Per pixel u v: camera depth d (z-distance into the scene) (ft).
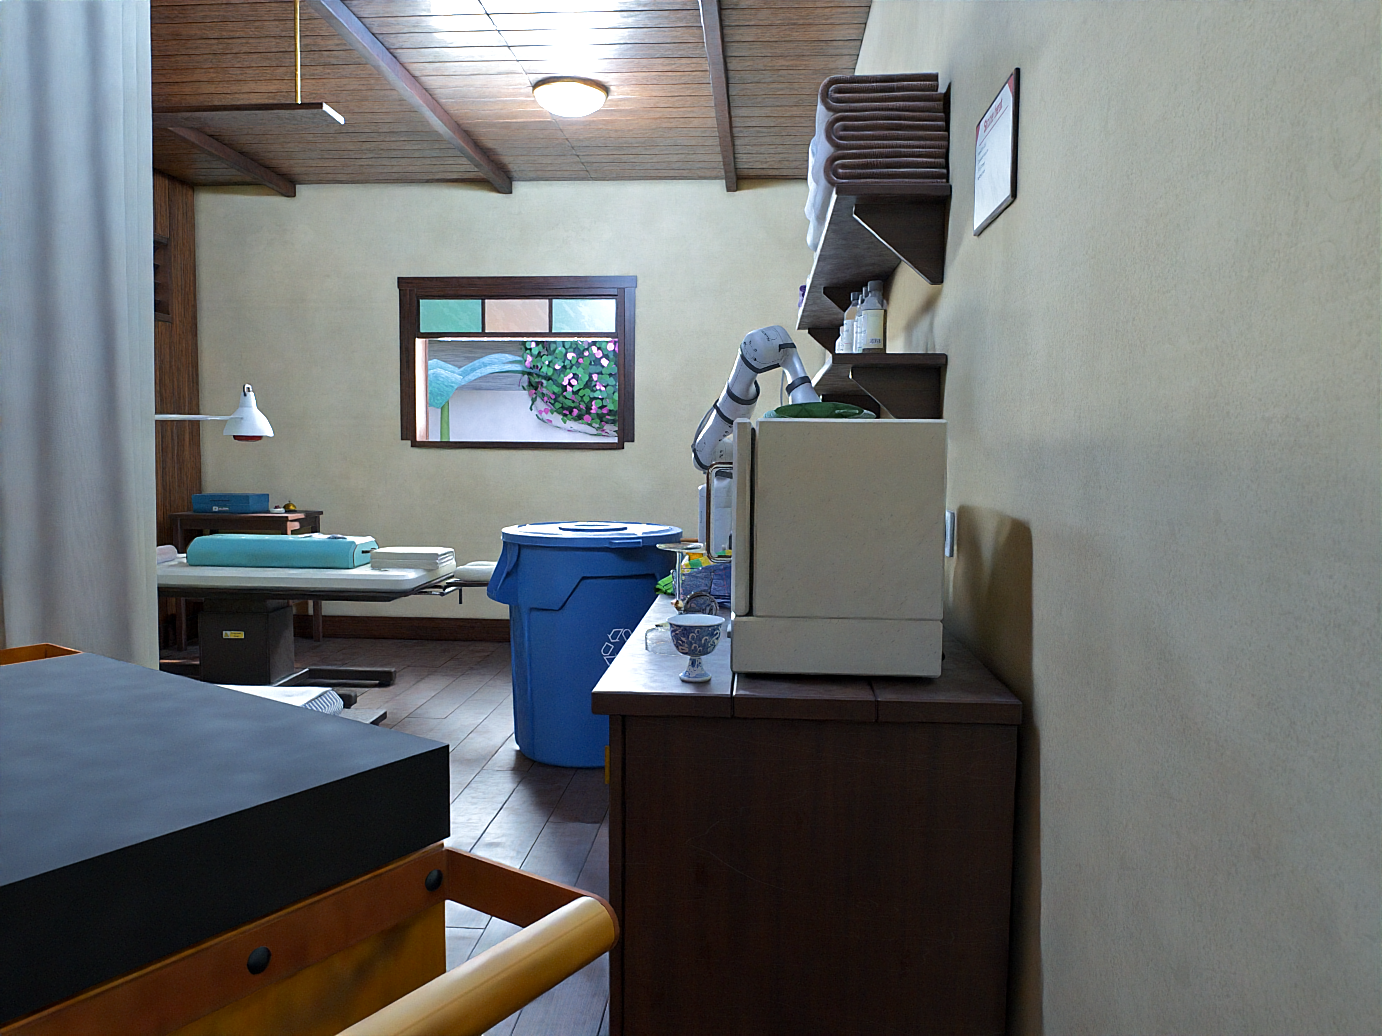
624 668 4.650
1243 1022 2.325
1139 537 3.037
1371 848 1.851
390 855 2.893
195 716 3.338
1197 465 2.635
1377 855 1.832
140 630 7.242
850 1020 4.324
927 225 6.414
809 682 4.406
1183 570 2.714
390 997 2.931
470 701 14.994
